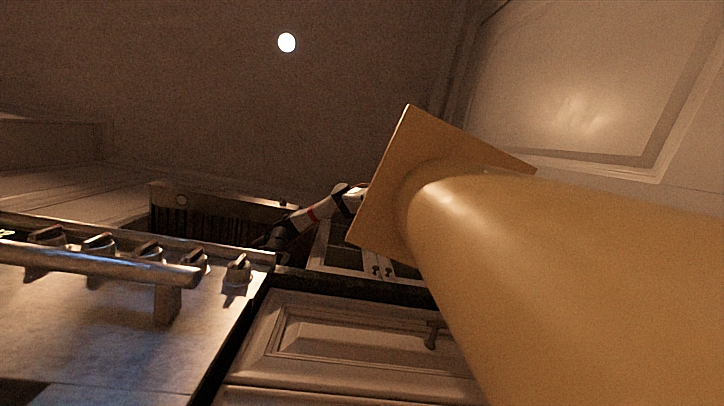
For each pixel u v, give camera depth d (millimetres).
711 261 77
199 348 266
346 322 409
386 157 359
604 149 603
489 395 123
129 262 274
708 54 458
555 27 836
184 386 228
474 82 1336
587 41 706
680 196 453
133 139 1805
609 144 594
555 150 743
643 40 564
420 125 350
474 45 1422
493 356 116
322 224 1501
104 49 1648
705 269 76
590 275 94
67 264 261
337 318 407
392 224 387
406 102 1854
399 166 364
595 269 95
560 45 800
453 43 1718
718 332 64
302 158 1915
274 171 1928
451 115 1543
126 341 256
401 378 321
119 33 1630
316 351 341
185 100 1759
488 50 1252
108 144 1785
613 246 98
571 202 134
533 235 126
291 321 384
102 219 1032
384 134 1906
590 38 698
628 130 559
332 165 1943
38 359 224
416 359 362
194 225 1198
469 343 139
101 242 372
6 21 1576
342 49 1735
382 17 1699
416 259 251
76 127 1586
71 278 320
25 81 1668
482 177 216
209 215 1177
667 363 66
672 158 474
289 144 1881
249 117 1814
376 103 1843
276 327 356
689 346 65
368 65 1772
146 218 1140
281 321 373
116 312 286
